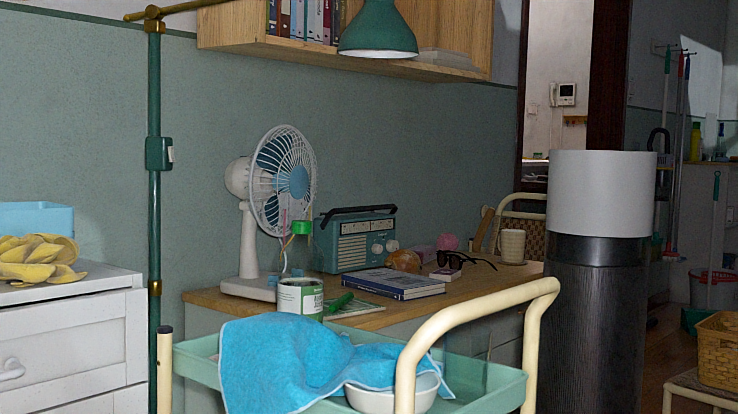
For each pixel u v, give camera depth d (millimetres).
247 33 1419
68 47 1312
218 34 1478
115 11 1379
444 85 2295
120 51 1394
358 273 1676
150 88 1295
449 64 1963
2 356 925
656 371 3030
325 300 1468
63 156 1321
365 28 1151
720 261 4240
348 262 1806
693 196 4319
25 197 1272
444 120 2312
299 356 935
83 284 1020
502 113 2609
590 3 5646
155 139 1294
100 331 1032
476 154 2488
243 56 1636
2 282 998
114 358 1053
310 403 814
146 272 1481
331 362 951
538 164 4709
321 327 965
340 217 1826
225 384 917
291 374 852
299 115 1793
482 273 1871
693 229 4329
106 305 1029
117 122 1401
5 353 927
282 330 906
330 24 1594
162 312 1521
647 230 1559
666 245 4043
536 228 2376
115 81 1391
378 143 2053
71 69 1319
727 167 4187
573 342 1579
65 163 1325
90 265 1146
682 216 4367
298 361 876
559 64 5843
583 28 5694
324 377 934
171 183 1512
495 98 2560
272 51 1544
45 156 1295
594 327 1551
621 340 1554
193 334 1544
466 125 2421
